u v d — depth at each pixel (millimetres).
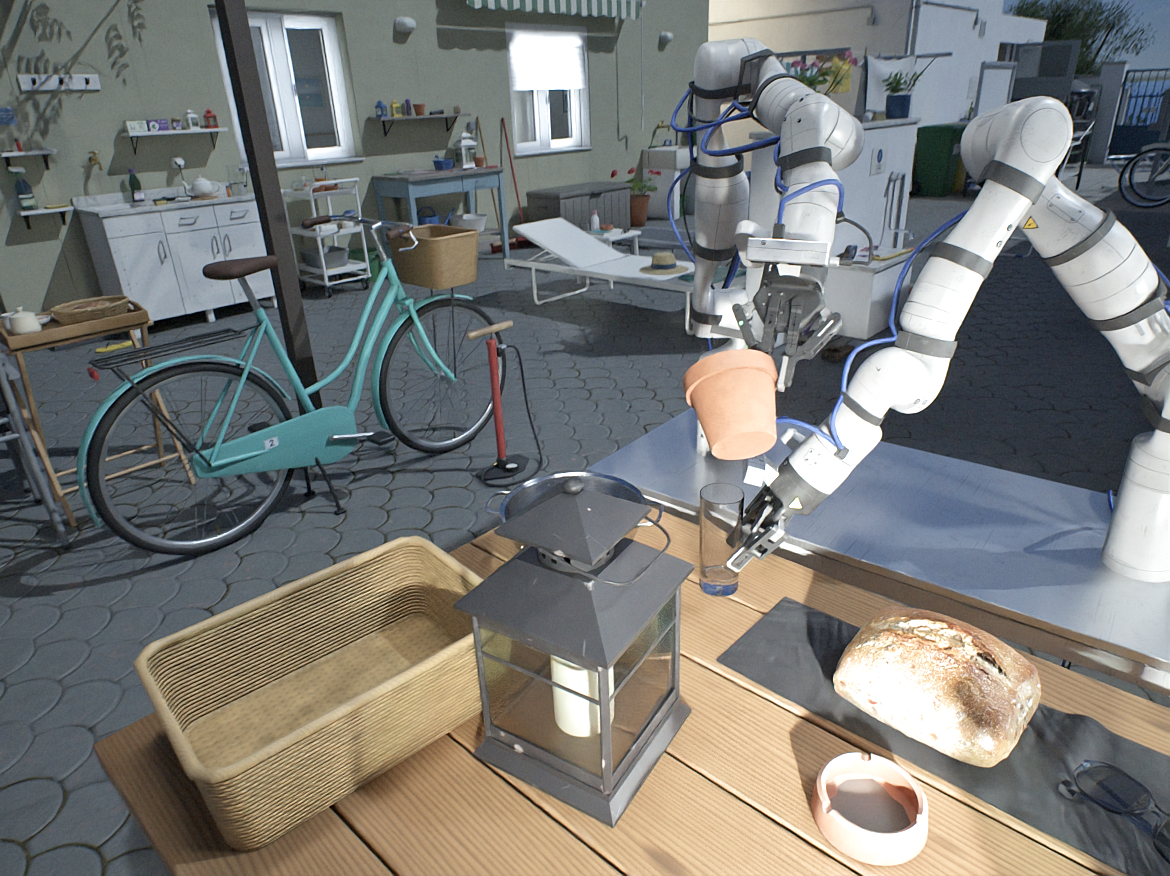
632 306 5606
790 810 764
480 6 6934
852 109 10560
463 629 992
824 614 1047
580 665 708
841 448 960
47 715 1965
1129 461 1072
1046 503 1300
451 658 828
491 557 1210
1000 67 10358
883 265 4520
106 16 5070
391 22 6570
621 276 5043
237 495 3059
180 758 699
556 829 754
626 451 1552
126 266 5091
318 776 759
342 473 3209
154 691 778
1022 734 842
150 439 3621
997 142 882
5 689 2065
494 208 7909
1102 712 868
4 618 2356
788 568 1152
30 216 5028
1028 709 813
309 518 2864
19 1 4724
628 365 4372
